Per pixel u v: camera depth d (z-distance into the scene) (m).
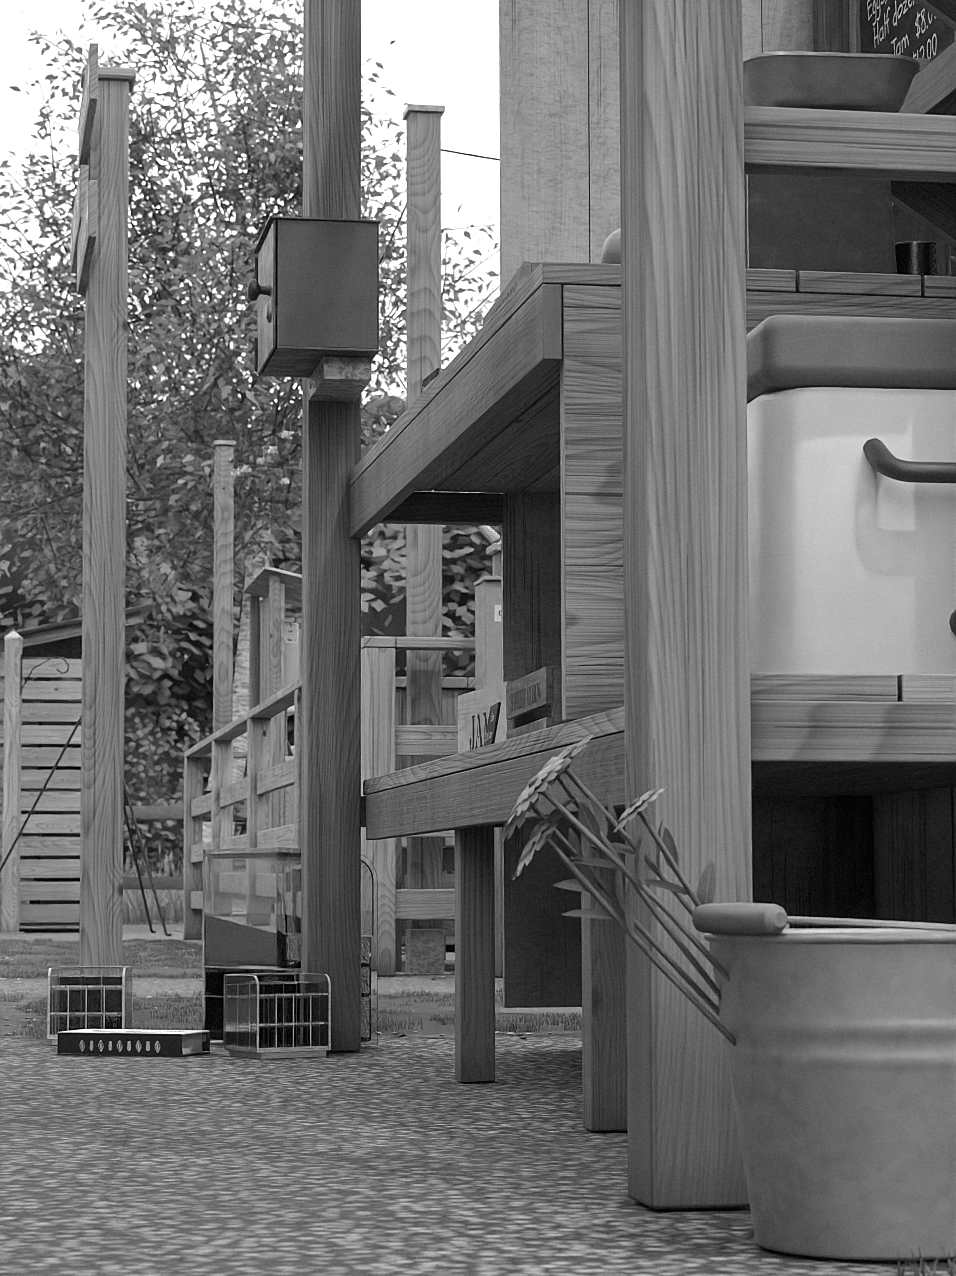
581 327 2.824
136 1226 1.999
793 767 3.320
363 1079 3.569
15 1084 3.487
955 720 2.169
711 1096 2.085
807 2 4.462
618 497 2.815
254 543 24.873
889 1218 1.778
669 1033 2.083
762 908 1.791
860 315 2.877
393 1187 2.258
